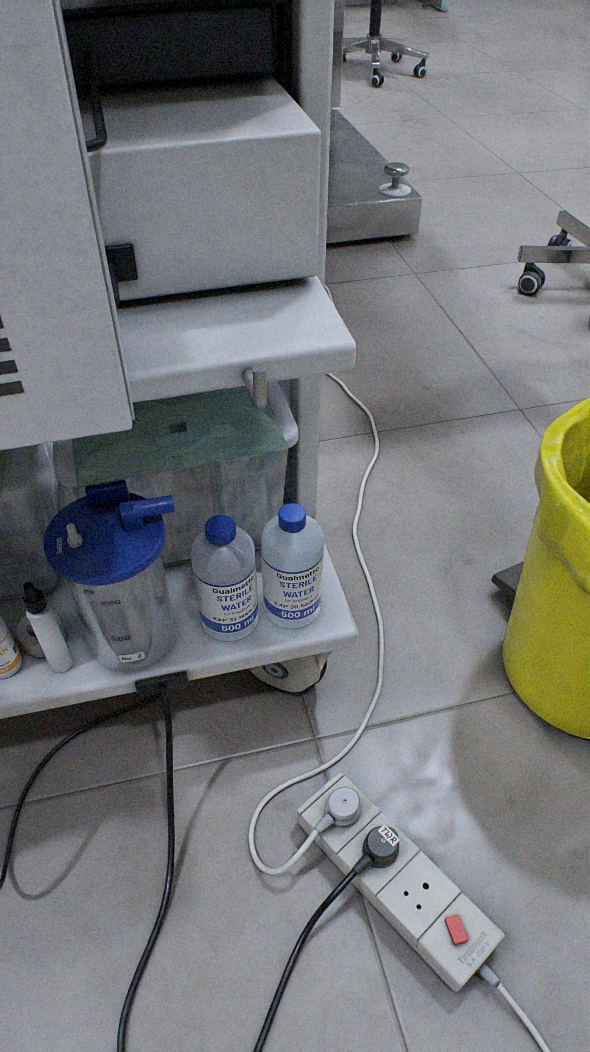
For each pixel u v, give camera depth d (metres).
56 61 0.303
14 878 0.835
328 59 0.579
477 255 1.922
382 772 0.926
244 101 0.574
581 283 1.817
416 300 1.754
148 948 0.777
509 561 1.172
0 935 0.792
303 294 0.608
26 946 0.784
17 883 0.831
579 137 2.597
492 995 0.749
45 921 0.802
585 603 0.772
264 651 0.837
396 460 1.345
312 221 0.574
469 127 2.662
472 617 1.095
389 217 1.911
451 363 1.565
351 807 0.820
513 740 0.954
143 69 0.582
